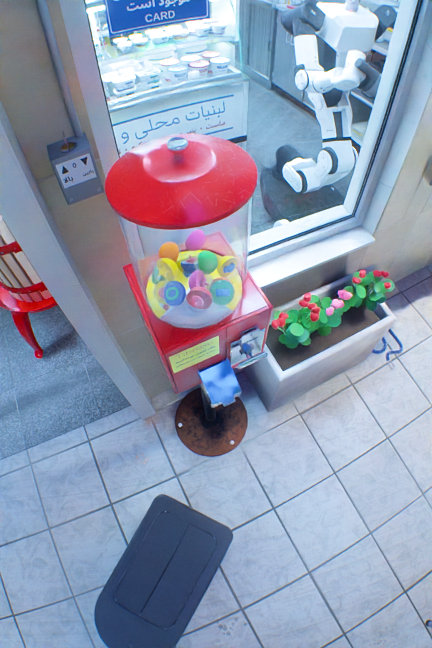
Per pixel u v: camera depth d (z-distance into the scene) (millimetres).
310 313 1210
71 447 1485
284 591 1172
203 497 1382
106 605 789
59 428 1527
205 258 655
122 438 1513
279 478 1419
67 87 472
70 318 798
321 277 1449
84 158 542
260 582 1194
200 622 1109
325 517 1325
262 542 1280
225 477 1426
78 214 692
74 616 1097
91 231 743
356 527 1296
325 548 1257
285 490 1391
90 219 717
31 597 1122
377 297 1280
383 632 1050
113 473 1428
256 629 1092
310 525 1310
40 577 1172
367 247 1433
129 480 1414
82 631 1066
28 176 517
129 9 491
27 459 1444
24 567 1188
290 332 1236
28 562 1201
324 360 1305
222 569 1225
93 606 1125
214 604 1149
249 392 1629
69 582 1172
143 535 902
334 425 1538
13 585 1140
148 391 1547
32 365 1695
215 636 1078
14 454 1453
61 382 1649
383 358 1711
